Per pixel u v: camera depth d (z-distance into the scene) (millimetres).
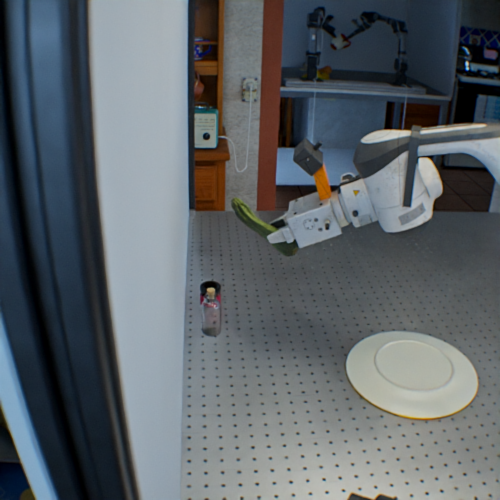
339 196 976
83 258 96
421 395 904
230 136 2469
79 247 95
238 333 1095
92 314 102
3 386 108
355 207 951
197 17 2183
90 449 119
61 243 94
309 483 753
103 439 117
